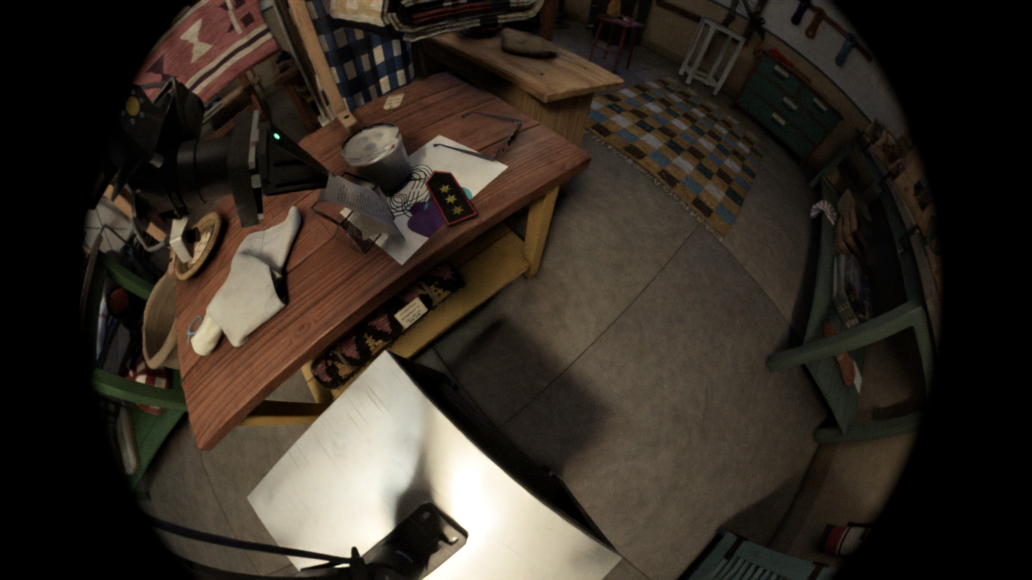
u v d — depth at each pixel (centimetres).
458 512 25.5
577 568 22.4
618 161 121.5
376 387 31.3
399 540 22.3
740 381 78.2
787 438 67.0
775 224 114.3
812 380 76.5
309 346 29.8
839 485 37.2
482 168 43.0
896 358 38.7
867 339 35.9
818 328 66.4
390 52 52.2
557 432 72.5
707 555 49.9
